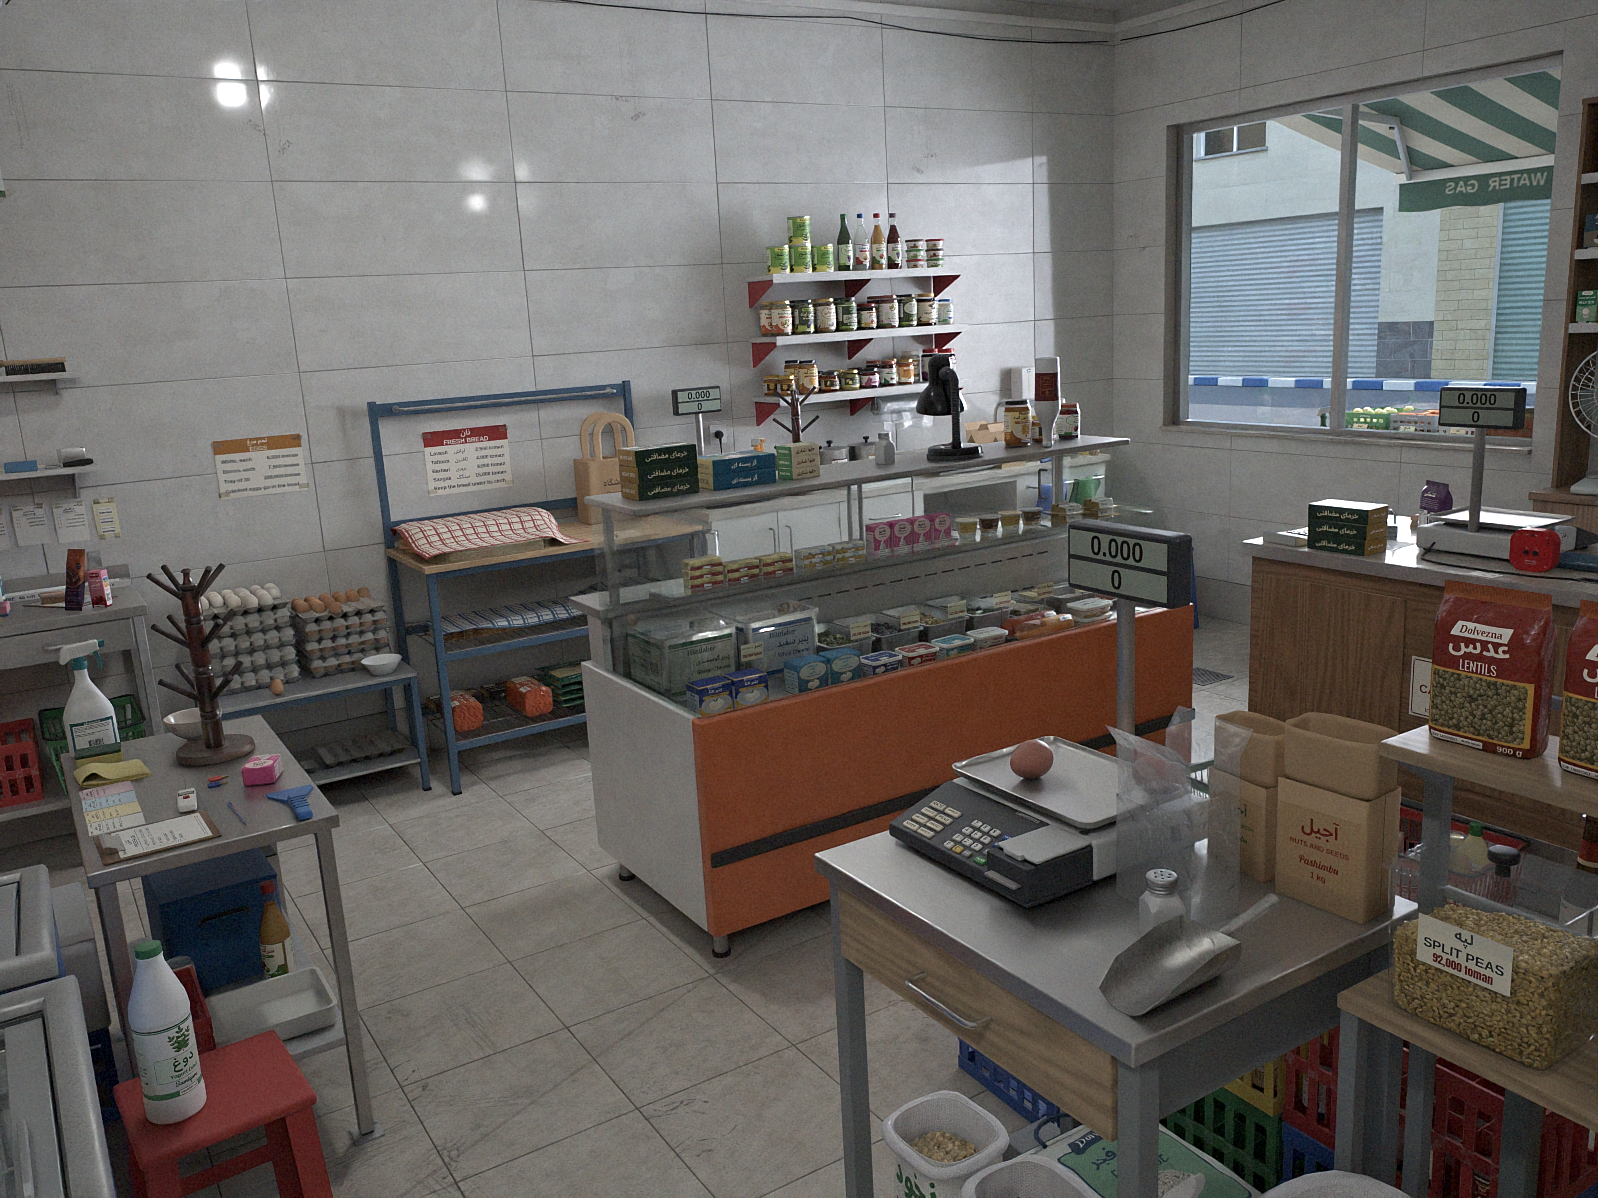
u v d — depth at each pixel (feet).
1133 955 5.131
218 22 14.371
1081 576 6.636
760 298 18.612
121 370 14.415
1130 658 6.515
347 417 15.798
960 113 19.967
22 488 14.094
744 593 12.643
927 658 11.921
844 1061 6.707
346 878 13.267
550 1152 8.729
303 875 13.402
